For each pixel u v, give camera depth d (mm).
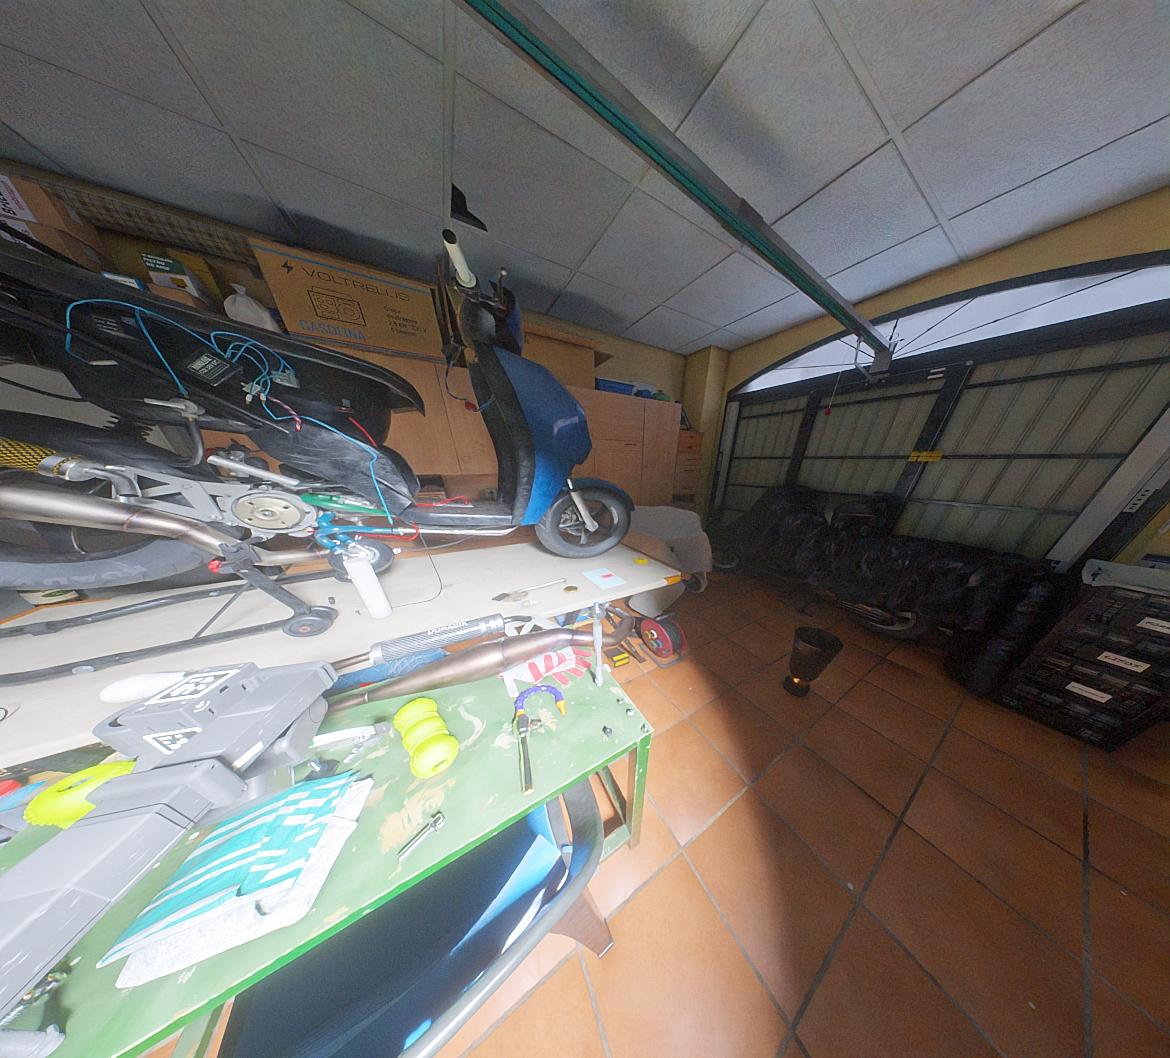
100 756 575
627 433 2254
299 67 743
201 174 1030
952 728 1119
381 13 651
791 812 840
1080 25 651
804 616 1933
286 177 1036
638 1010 532
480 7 525
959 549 1334
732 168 978
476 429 1710
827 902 668
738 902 665
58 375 1000
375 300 1314
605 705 568
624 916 642
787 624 1832
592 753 474
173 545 630
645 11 641
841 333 1874
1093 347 1221
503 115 839
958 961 591
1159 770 975
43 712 482
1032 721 1156
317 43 699
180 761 171
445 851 352
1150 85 750
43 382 991
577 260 1437
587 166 980
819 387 2068
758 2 629
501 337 923
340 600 878
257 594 907
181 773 158
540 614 822
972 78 746
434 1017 233
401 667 900
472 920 421
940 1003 544
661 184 1039
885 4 626
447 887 454
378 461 674
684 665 1444
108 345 442
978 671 1245
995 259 1338
